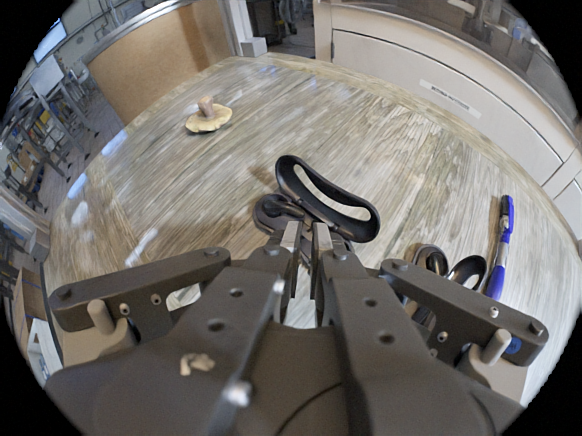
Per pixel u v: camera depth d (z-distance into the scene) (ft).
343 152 0.604
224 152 0.650
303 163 0.434
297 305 0.416
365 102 0.731
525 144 0.668
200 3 1.102
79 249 0.532
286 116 0.712
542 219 0.403
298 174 0.577
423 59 0.897
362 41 1.085
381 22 0.867
